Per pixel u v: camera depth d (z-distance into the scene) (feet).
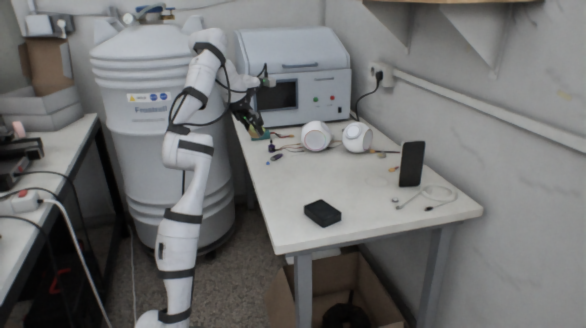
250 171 3.955
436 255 3.451
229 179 6.096
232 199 6.420
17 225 3.094
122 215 6.715
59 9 5.680
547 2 2.457
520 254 2.961
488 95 3.078
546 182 2.642
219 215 6.010
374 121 5.271
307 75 4.924
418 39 3.956
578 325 2.540
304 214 3.163
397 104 4.571
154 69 4.619
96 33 4.942
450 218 3.141
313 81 4.981
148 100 4.768
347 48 5.894
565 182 2.497
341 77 5.063
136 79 4.624
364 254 6.282
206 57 2.972
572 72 2.352
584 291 2.464
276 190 3.555
